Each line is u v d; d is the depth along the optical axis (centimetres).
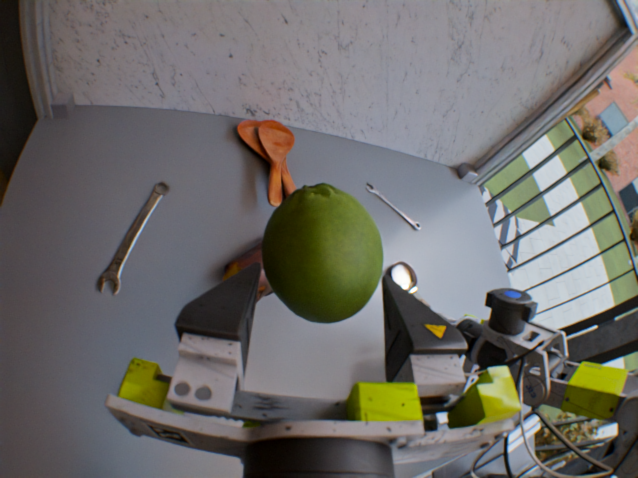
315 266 13.1
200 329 10.7
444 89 53.7
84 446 24.1
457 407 11.3
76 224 36.0
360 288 13.9
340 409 10.1
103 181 40.4
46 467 19.2
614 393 17.7
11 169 61.4
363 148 66.4
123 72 40.7
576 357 74.8
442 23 39.8
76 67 35.8
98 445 25.2
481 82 51.5
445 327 12.6
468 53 45.2
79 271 33.8
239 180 50.4
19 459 17.0
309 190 14.6
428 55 46.3
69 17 26.7
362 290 14.0
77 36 30.6
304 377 40.7
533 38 39.5
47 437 21.7
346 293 13.7
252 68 46.5
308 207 13.8
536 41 39.9
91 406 27.3
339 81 51.3
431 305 55.0
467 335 38.9
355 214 14.1
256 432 8.6
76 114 42.4
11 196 31.7
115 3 28.5
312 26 40.4
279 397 10.2
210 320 11.2
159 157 46.2
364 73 50.0
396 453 9.5
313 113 58.1
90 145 41.6
